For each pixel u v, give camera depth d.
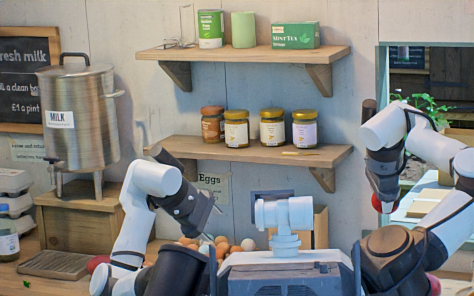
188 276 1.780
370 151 2.110
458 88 6.277
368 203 2.716
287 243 1.784
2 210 2.875
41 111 2.838
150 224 2.083
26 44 3.078
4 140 3.235
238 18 2.652
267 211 1.790
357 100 2.653
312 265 1.697
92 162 2.810
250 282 1.613
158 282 1.765
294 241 1.793
